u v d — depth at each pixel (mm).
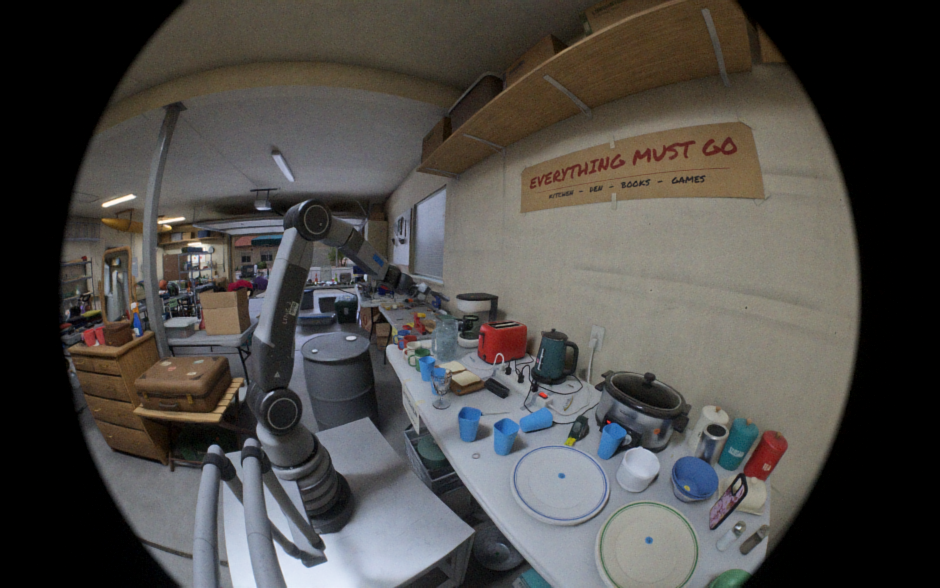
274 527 129
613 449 464
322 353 1152
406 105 1376
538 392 834
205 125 954
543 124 1063
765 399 255
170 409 478
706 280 511
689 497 220
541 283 1273
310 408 1583
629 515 270
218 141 1312
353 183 3898
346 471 505
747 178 298
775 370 241
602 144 814
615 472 425
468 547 372
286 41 595
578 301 1054
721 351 450
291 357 332
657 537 188
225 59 452
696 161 462
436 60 1089
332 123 1776
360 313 3911
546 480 436
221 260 5072
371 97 1220
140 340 475
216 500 60
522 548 277
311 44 707
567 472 451
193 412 585
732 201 376
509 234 1494
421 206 3169
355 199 5140
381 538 320
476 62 1105
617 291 862
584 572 185
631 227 775
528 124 1091
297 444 308
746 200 325
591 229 957
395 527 358
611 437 464
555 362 944
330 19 560
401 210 4027
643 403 485
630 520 258
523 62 747
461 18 705
